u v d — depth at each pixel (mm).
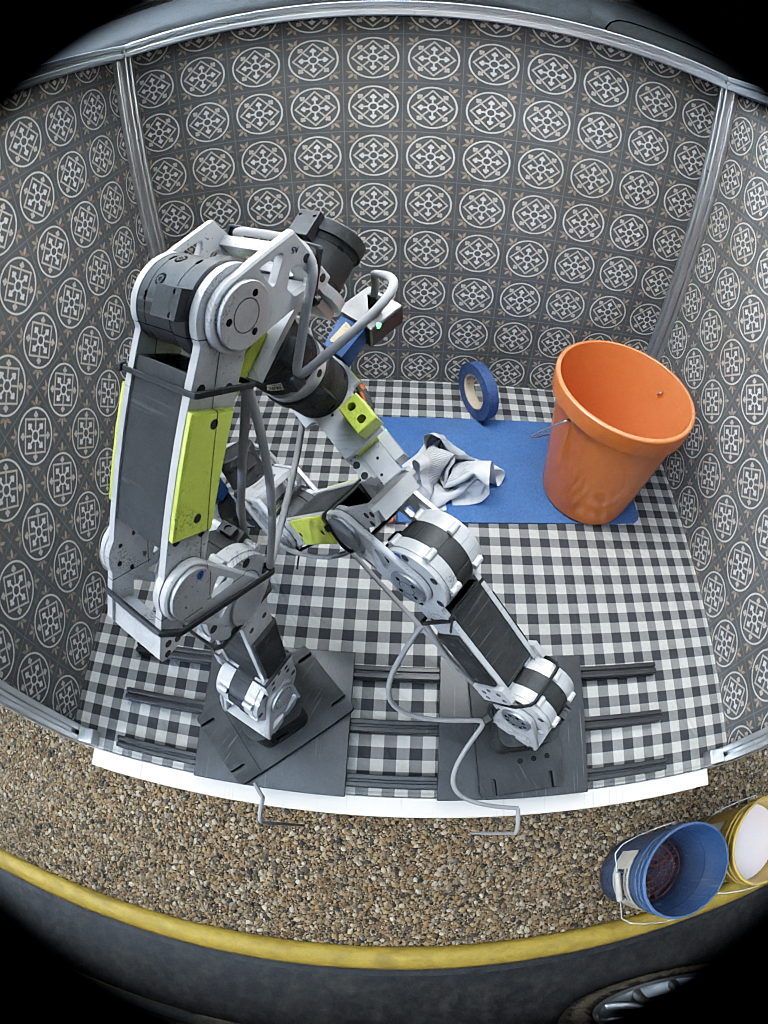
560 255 878
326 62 584
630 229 801
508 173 749
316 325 1059
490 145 707
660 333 960
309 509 610
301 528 598
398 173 768
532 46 529
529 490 979
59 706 643
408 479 486
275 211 835
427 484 920
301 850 1302
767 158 475
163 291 231
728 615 730
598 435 719
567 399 742
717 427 794
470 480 942
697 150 621
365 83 620
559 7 568
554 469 891
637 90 556
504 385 1169
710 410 817
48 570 649
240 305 248
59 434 667
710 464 823
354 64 588
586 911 1126
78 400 712
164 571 300
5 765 1333
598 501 853
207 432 279
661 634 791
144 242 836
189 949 1024
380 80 614
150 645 333
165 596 301
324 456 1033
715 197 670
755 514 672
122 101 576
